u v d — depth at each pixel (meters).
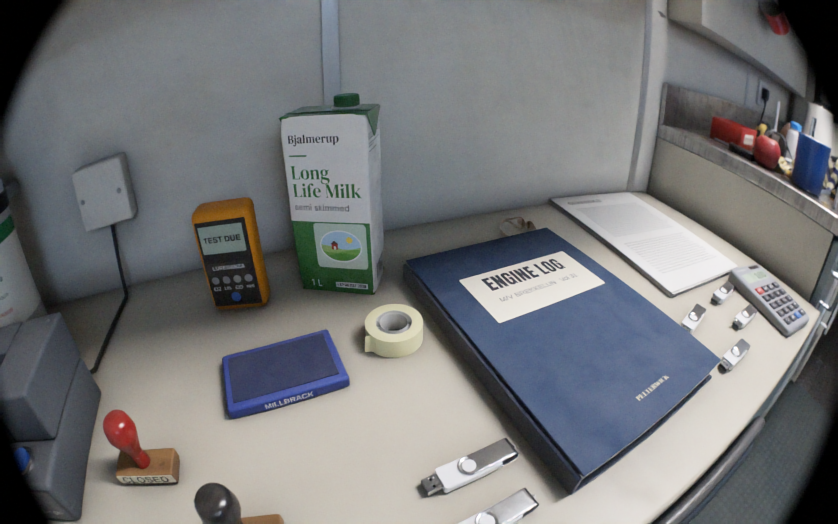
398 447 0.279
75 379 0.242
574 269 0.439
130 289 0.445
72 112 0.317
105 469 0.222
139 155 0.389
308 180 0.381
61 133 0.320
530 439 0.274
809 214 0.395
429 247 0.534
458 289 0.407
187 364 0.340
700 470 0.231
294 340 0.360
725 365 0.314
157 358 0.342
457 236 0.561
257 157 0.460
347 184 0.379
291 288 0.453
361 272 0.429
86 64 0.299
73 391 0.233
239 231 0.367
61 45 0.266
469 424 0.297
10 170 0.293
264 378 0.317
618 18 0.540
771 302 0.383
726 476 0.291
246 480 0.245
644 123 0.678
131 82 0.342
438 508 0.236
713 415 0.274
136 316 0.397
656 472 0.239
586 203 0.657
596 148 0.659
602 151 0.668
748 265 0.461
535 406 0.278
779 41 0.623
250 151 0.452
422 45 0.467
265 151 0.460
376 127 0.383
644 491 0.228
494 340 0.342
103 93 0.329
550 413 0.272
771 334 0.354
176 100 0.381
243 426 0.287
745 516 0.714
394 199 0.563
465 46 0.487
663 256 0.503
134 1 0.292
